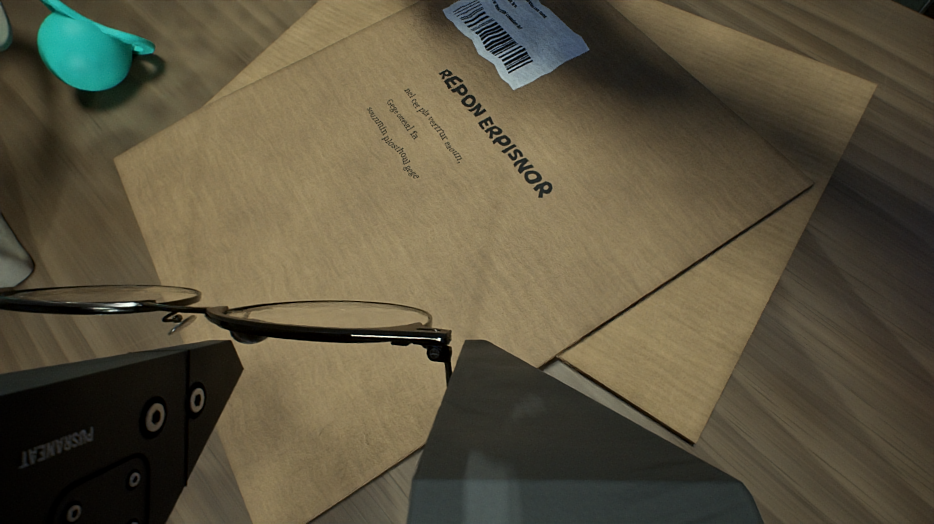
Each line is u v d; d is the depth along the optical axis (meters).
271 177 0.260
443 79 0.279
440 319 0.222
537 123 0.262
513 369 0.086
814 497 0.191
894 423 0.199
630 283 0.222
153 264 0.253
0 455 0.068
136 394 0.095
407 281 0.231
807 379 0.208
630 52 0.278
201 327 0.232
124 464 0.092
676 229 0.231
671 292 0.223
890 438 0.197
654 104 0.262
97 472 0.085
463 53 0.286
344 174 0.257
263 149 0.268
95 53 0.275
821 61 0.276
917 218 0.234
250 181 0.260
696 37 0.284
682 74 0.269
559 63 0.278
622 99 0.265
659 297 0.223
